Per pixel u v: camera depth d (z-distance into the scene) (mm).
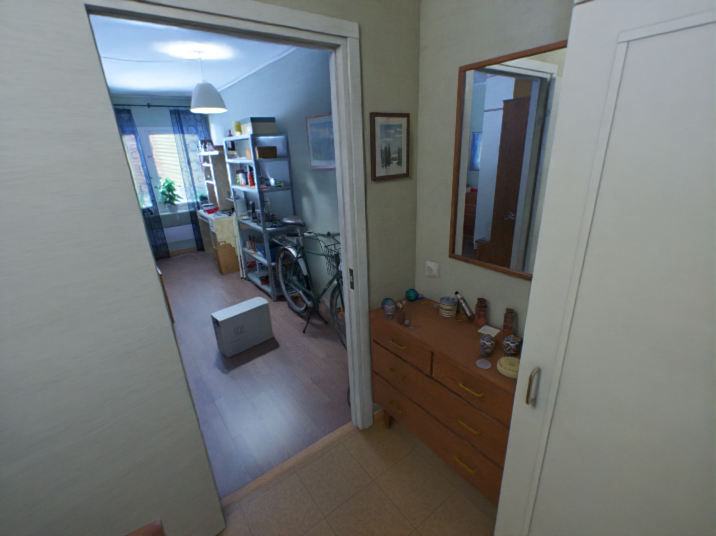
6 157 804
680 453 637
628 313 649
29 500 978
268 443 1984
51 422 977
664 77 532
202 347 2997
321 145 2969
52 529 1035
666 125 544
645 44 541
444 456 1576
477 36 1349
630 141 585
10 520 955
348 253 1677
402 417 1785
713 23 480
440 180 1669
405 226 1827
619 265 642
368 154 1559
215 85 4523
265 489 1715
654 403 651
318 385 2450
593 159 635
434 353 1485
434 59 1531
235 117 4529
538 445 886
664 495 676
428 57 1554
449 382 1426
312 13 1234
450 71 1481
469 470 1414
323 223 3309
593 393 739
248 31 1148
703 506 628
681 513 659
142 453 1189
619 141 597
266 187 3513
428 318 1697
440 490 1671
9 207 825
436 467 1790
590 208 655
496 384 1223
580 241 683
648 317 625
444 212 1697
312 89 2901
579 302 717
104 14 944
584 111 628
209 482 1422
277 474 1788
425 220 1814
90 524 1112
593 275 683
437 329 1594
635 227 608
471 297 1690
